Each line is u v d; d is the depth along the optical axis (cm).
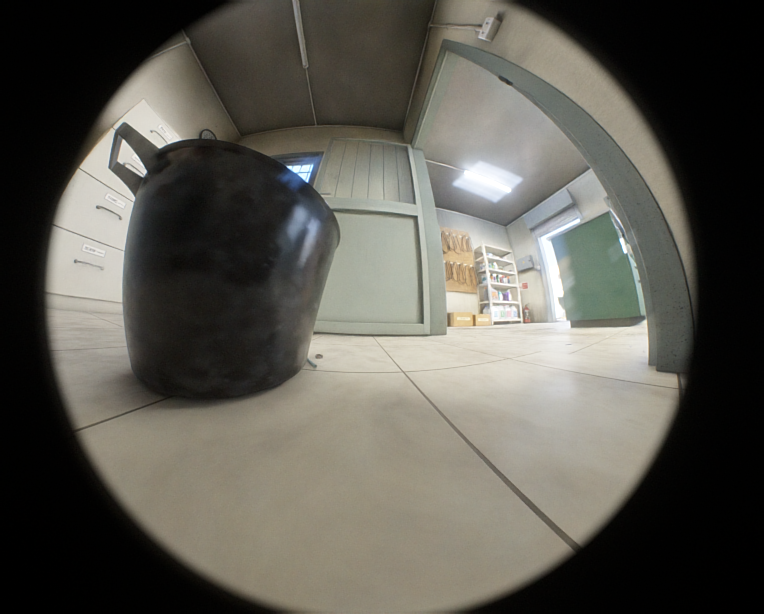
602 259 53.8
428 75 64.2
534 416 8.7
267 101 98.8
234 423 8.4
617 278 43.9
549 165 134.7
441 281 104.5
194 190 7.6
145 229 6.0
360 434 10.1
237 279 11.1
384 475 6.2
